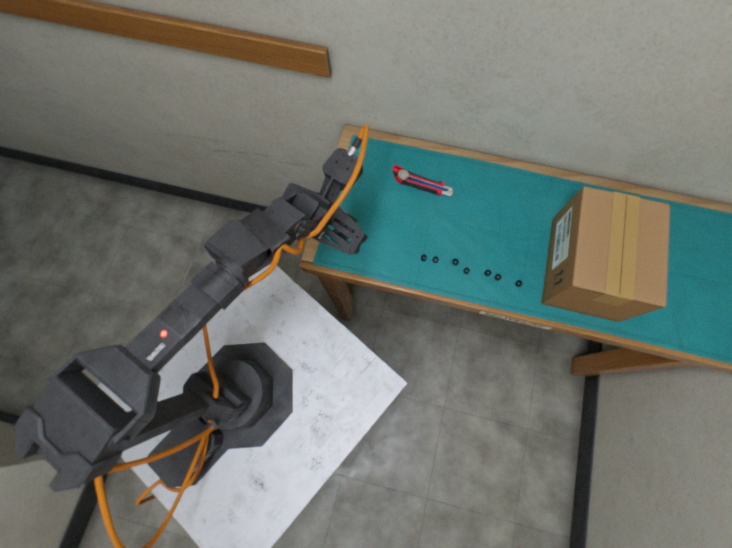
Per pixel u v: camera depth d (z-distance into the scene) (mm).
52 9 830
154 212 1721
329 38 751
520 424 1468
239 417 744
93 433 396
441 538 1361
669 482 982
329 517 1380
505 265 872
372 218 906
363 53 765
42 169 1784
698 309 842
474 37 676
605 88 708
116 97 1123
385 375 846
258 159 1264
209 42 810
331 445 806
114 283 1628
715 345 820
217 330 874
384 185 930
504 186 929
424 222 902
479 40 679
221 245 491
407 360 1536
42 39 960
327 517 1380
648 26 590
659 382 1102
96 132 1362
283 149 1170
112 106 1175
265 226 505
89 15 820
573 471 1421
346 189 549
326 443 807
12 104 1317
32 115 1357
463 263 873
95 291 1618
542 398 1494
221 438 793
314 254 881
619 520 1135
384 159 950
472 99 808
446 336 1563
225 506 774
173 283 1628
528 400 1492
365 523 1375
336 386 839
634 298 696
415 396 1497
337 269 870
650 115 740
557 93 744
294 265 1650
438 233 895
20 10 856
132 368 424
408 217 906
